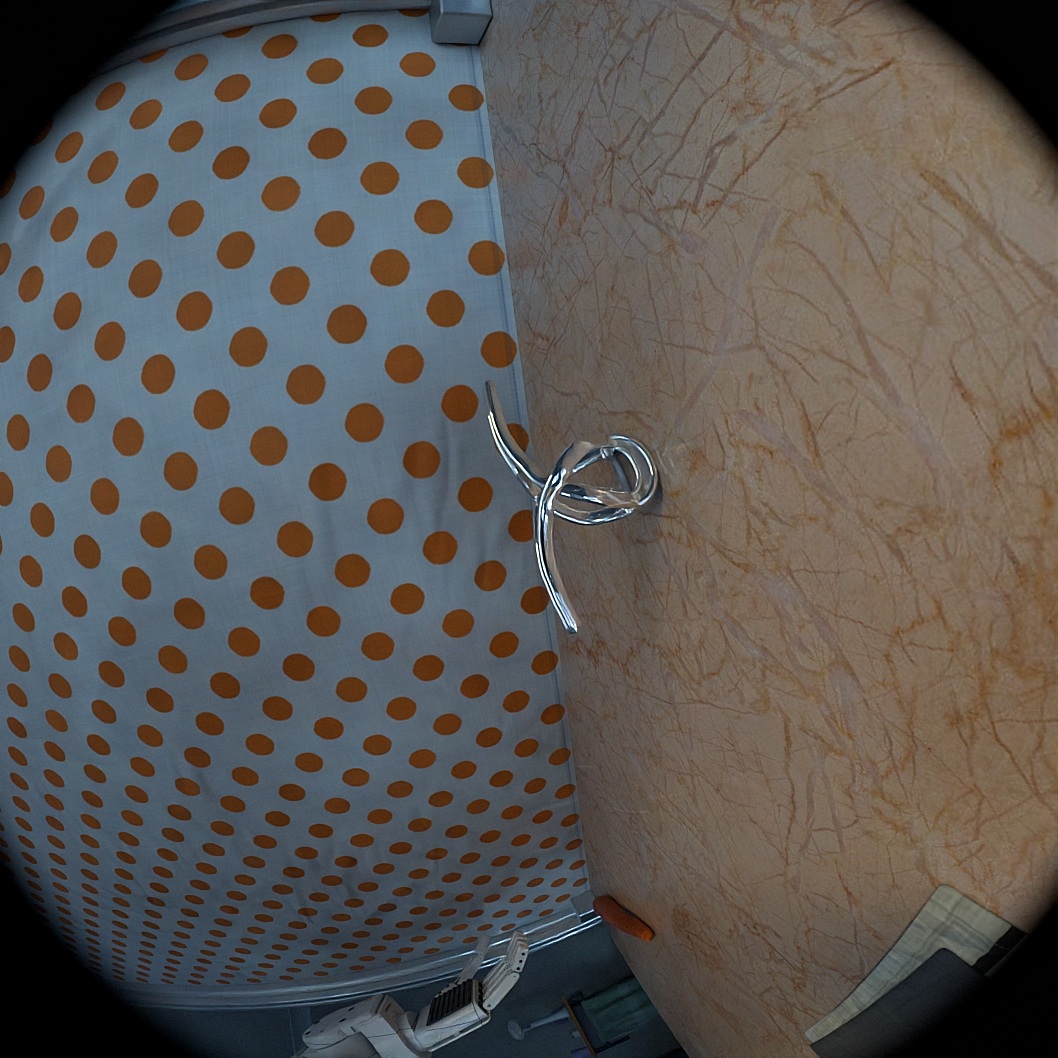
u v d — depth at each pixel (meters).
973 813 0.066
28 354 0.155
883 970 0.081
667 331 0.150
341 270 0.234
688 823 0.221
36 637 0.198
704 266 0.123
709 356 0.135
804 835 0.130
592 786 0.392
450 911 0.457
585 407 0.226
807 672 0.124
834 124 0.064
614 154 0.140
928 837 0.078
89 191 0.140
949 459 0.071
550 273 0.220
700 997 0.246
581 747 0.393
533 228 0.223
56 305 0.156
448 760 0.373
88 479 0.200
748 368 0.121
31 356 0.157
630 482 0.190
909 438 0.079
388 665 0.324
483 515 0.319
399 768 0.356
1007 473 0.058
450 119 0.222
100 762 0.238
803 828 0.131
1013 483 0.057
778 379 0.112
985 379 0.058
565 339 0.226
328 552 0.283
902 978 0.072
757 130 0.083
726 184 0.101
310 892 0.363
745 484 0.136
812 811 0.126
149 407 0.208
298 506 0.267
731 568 0.152
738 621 0.153
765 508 0.130
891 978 0.076
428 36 0.190
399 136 0.216
